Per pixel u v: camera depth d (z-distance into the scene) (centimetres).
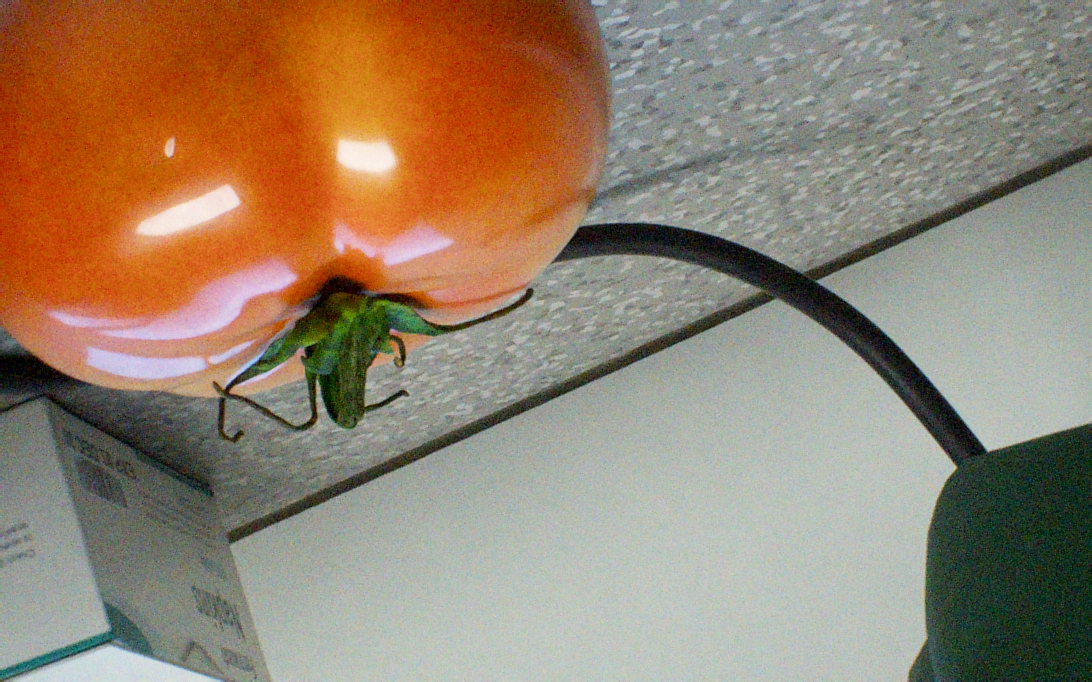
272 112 27.7
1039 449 8.3
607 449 58.4
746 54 42.8
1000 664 7.7
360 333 30.4
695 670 56.8
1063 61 48.3
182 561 52.2
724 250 45.2
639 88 42.8
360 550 60.6
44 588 46.5
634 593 57.6
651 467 57.9
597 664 57.8
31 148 28.2
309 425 30.4
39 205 28.3
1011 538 8.0
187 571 52.3
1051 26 46.2
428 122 28.0
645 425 58.1
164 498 52.7
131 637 47.2
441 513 59.9
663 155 46.2
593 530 58.2
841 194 51.6
